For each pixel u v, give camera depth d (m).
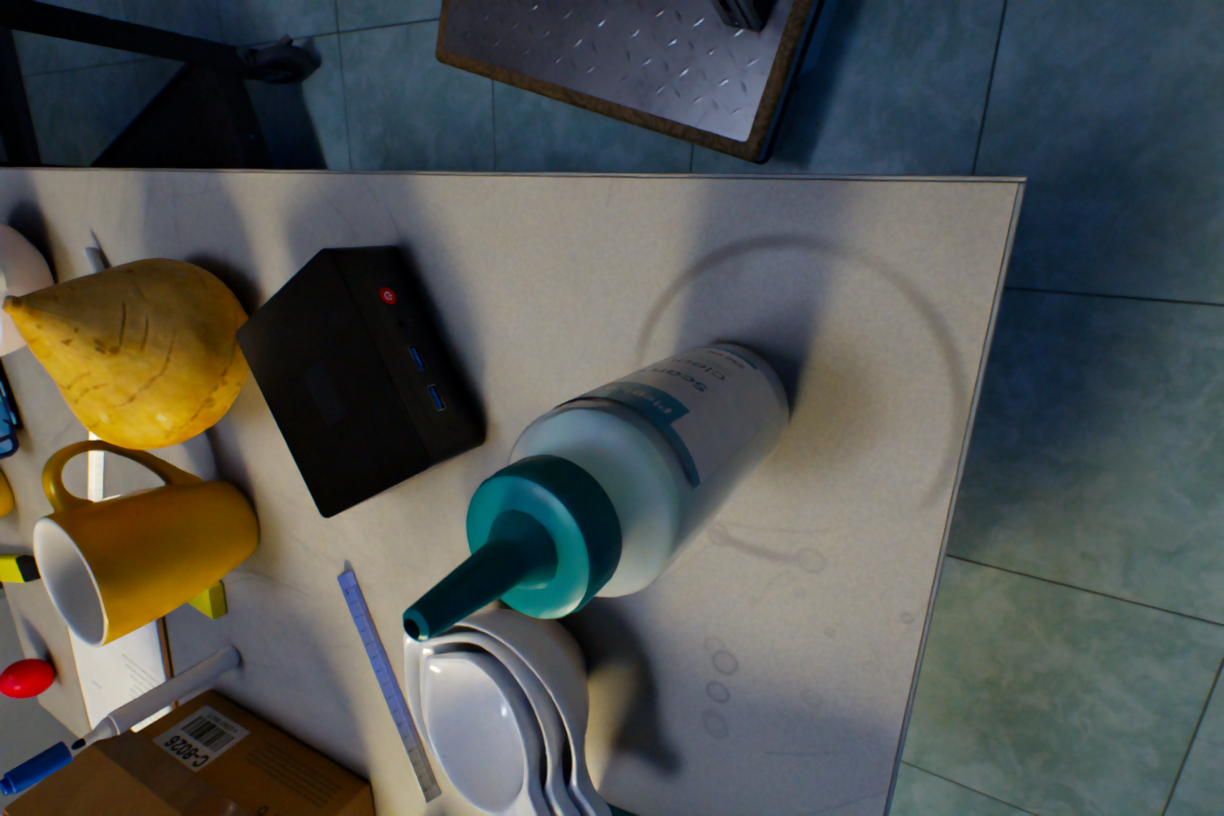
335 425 0.330
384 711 0.455
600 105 0.883
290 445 0.354
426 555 0.387
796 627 0.275
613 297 0.278
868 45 0.856
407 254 0.332
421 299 0.335
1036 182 0.804
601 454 0.159
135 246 0.462
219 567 0.445
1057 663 0.935
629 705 0.336
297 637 0.490
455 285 0.321
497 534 0.145
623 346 0.282
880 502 0.244
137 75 1.679
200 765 0.510
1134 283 0.782
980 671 0.993
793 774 0.295
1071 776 0.966
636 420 0.166
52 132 1.969
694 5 0.788
